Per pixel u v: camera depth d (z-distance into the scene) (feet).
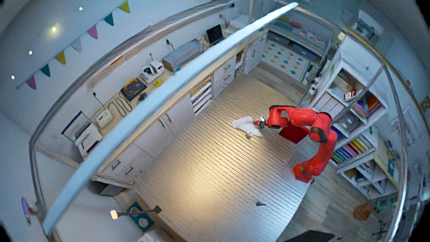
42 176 2.058
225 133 4.467
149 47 5.245
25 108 1.924
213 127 4.589
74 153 4.505
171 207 3.347
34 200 1.169
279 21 11.329
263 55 10.631
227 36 6.929
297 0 9.528
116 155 3.820
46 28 1.640
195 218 3.189
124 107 4.763
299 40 10.164
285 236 4.407
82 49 3.101
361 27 10.560
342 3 6.323
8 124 1.180
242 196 3.460
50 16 1.540
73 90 1.297
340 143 4.745
